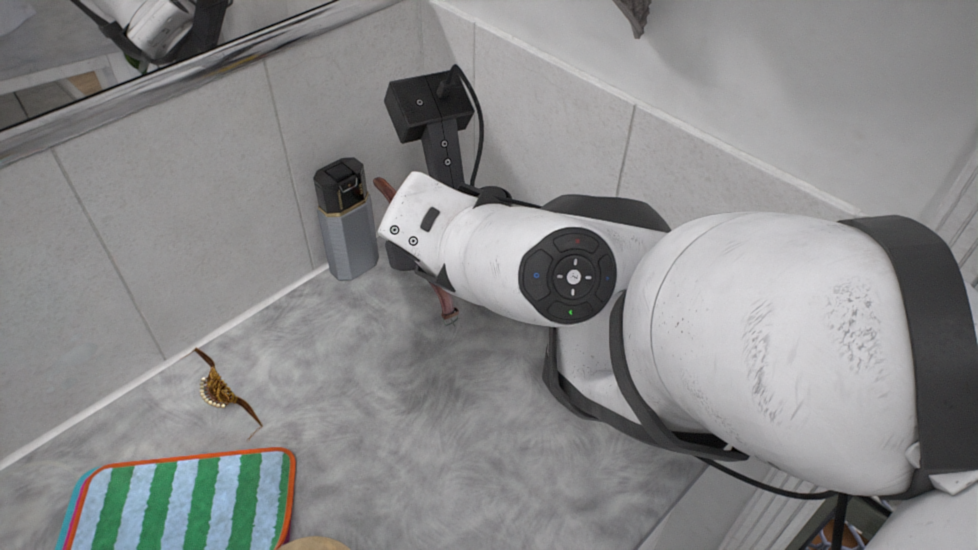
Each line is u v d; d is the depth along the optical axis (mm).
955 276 229
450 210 596
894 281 236
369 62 778
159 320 760
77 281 665
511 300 498
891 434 232
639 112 639
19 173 575
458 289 585
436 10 769
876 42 474
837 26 486
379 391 779
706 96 590
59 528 671
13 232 597
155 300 742
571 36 662
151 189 668
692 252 320
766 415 250
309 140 776
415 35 806
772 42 525
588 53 658
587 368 555
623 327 400
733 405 268
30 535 666
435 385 786
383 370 799
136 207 667
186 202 704
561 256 483
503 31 721
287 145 758
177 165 675
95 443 732
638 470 720
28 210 596
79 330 695
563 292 486
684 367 299
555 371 570
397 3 763
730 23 541
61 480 704
